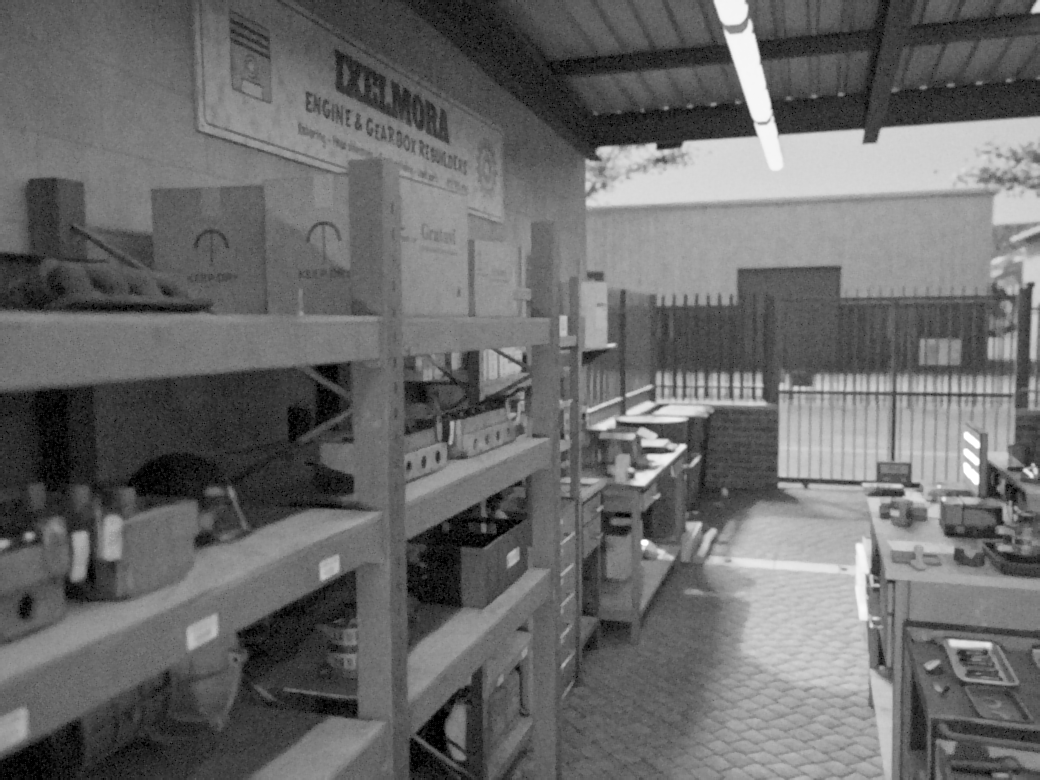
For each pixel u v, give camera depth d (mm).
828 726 4162
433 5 3857
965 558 3024
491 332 2416
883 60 4552
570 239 6459
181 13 2526
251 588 1408
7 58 1997
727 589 6268
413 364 3341
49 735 1404
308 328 1551
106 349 1115
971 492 4038
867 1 4735
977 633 2824
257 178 2869
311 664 2179
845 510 8845
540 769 3072
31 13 2055
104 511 1328
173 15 2498
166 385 2490
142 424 2401
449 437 2511
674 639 5305
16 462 2032
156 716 1627
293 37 3028
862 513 8705
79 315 1074
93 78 2228
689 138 6584
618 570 5734
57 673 1054
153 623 1204
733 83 6250
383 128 3653
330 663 2095
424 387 3980
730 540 7663
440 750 3636
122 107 2318
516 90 5066
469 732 3381
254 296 2149
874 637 4346
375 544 1800
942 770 2028
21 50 2031
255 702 2909
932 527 3572
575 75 5631
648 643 5228
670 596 6115
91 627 1149
